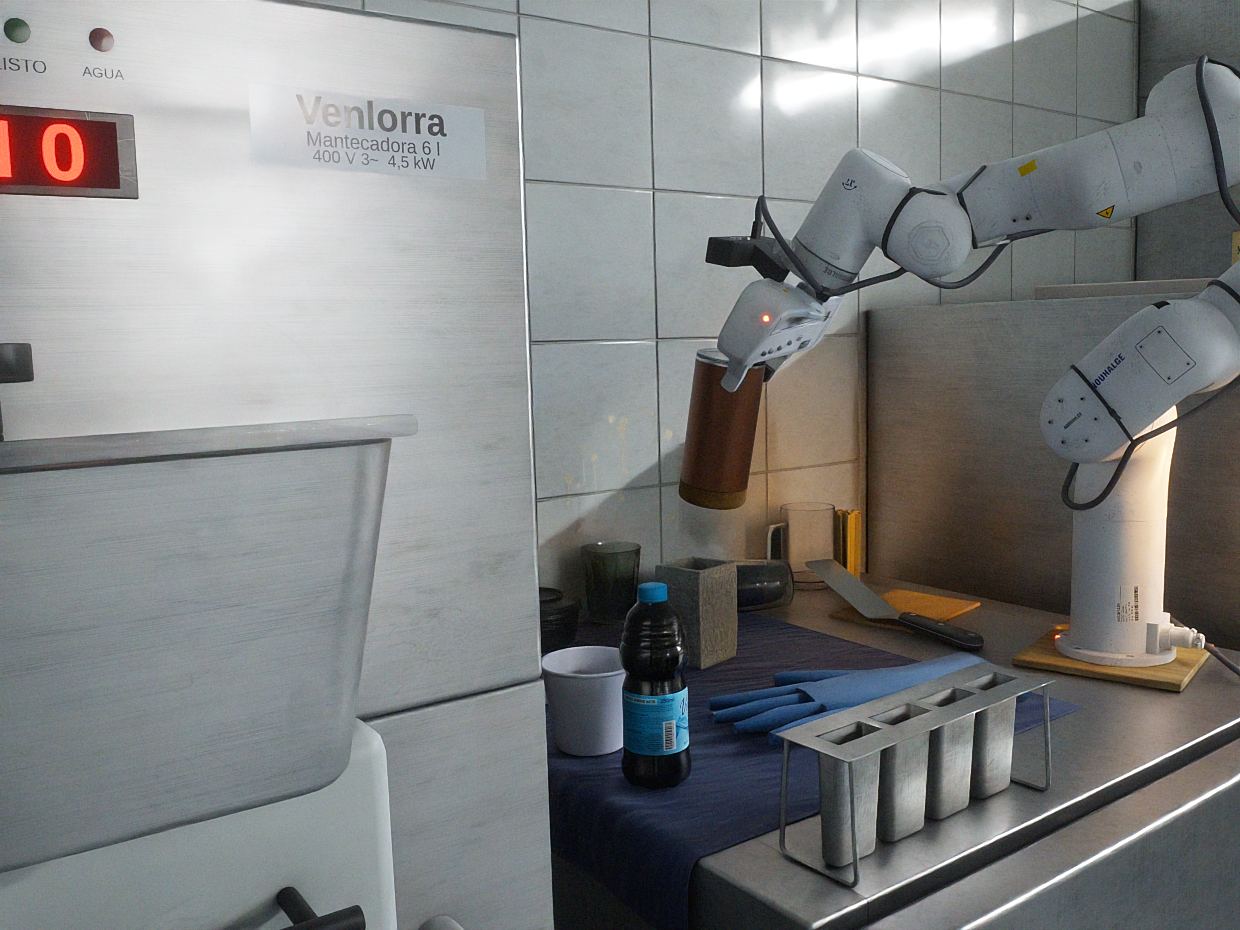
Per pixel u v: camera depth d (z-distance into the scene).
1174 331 0.992
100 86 0.441
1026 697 1.026
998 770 0.839
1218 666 1.140
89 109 0.439
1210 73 0.948
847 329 1.683
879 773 0.763
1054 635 1.247
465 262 0.545
